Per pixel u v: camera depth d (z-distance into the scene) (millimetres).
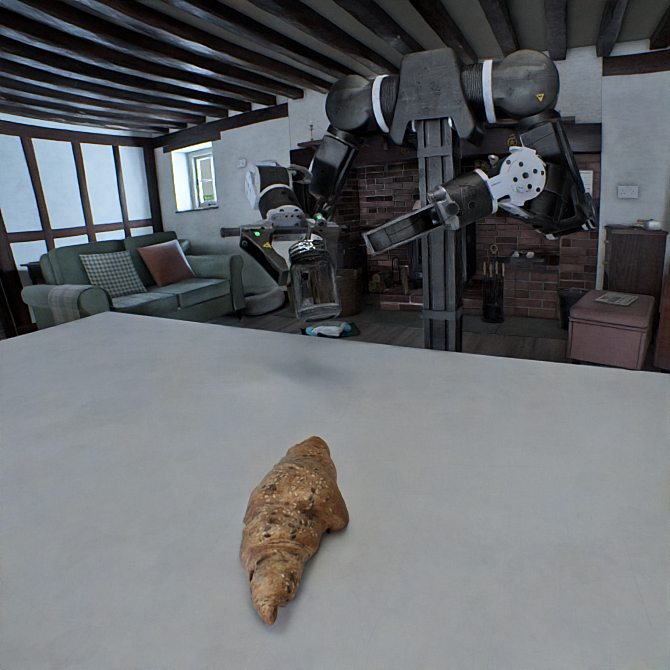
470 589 215
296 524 229
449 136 651
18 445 373
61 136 3697
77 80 2681
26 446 371
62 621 201
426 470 330
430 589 218
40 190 3580
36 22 1958
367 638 190
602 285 3093
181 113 3933
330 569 235
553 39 2369
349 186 4437
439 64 600
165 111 3757
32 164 3497
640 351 1994
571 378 479
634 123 2674
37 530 264
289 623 199
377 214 4625
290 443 378
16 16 1890
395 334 3177
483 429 386
